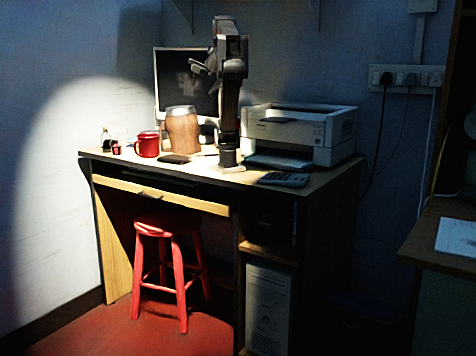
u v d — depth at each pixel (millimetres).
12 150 1476
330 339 1330
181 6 1884
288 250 1348
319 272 1385
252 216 1428
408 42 1410
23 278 1597
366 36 1479
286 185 1223
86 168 1753
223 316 1854
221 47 1128
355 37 1501
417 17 1376
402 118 1484
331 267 1487
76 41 1613
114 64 1781
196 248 1830
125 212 1904
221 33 1181
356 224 1686
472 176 1236
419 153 1482
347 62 1540
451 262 790
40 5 1471
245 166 1442
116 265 1914
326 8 1531
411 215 1555
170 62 1766
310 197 1177
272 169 1407
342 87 1574
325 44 1567
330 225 1397
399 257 823
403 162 1521
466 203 1097
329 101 1616
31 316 1655
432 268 793
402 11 1396
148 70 1950
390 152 1538
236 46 1152
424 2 1332
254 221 1393
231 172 1359
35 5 1456
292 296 1358
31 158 1541
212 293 2030
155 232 1620
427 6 1331
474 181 1236
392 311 1250
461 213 1029
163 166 1439
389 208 1594
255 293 1420
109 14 1717
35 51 1484
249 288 1429
